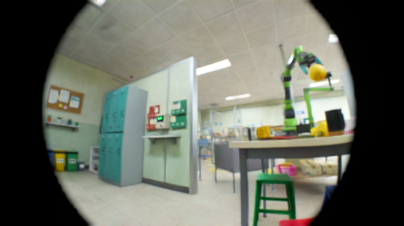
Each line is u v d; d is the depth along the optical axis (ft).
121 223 3.466
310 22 7.216
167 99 8.137
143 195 5.888
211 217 4.091
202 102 24.297
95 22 7.222
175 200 5.477
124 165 7.189
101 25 7.563
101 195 5.399
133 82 10.452
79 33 7.835
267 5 6.564
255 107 24.206
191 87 7.361
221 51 10.677
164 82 8.573
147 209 4.550
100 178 8.069
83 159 10.503
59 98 9.331
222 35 8.983
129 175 7.347
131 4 6.453
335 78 14.241
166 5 6.710
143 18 7.446
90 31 7.872
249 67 12.991
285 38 8.935
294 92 19.392
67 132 9.714
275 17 7.291
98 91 12.364
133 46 9.824
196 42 9.665
